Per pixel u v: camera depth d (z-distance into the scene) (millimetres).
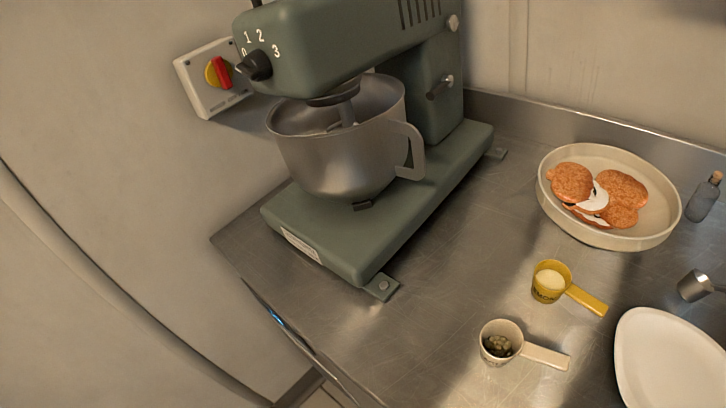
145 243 558
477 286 443
